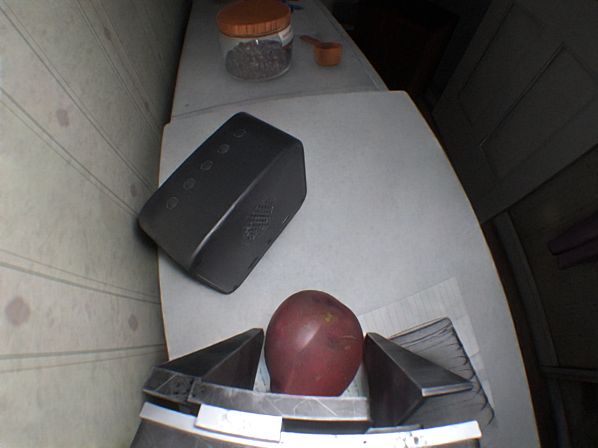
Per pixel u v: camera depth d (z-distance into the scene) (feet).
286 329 0.469
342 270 0.737
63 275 0.359
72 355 0.321
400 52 3.246
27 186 0.297
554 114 1.874
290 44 1.053
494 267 0.747
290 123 0.955
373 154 0.909
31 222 0.300
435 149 0.940
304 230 0.783
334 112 0.989
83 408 0.294
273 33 0.930
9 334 0.211
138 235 0.718
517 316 3.079
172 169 0.859
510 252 3.387
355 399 0.187
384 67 3.671
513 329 0.655
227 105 1.082
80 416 0.279
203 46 1.317
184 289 0.695
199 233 0.453
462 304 0.696
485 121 3.079
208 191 0.489
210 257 0.488
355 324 0.513
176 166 0.864
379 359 0.372
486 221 3.297
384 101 1.037
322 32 1.402
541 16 1.664
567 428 2.210
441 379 0.217
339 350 0.454
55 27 0.335
